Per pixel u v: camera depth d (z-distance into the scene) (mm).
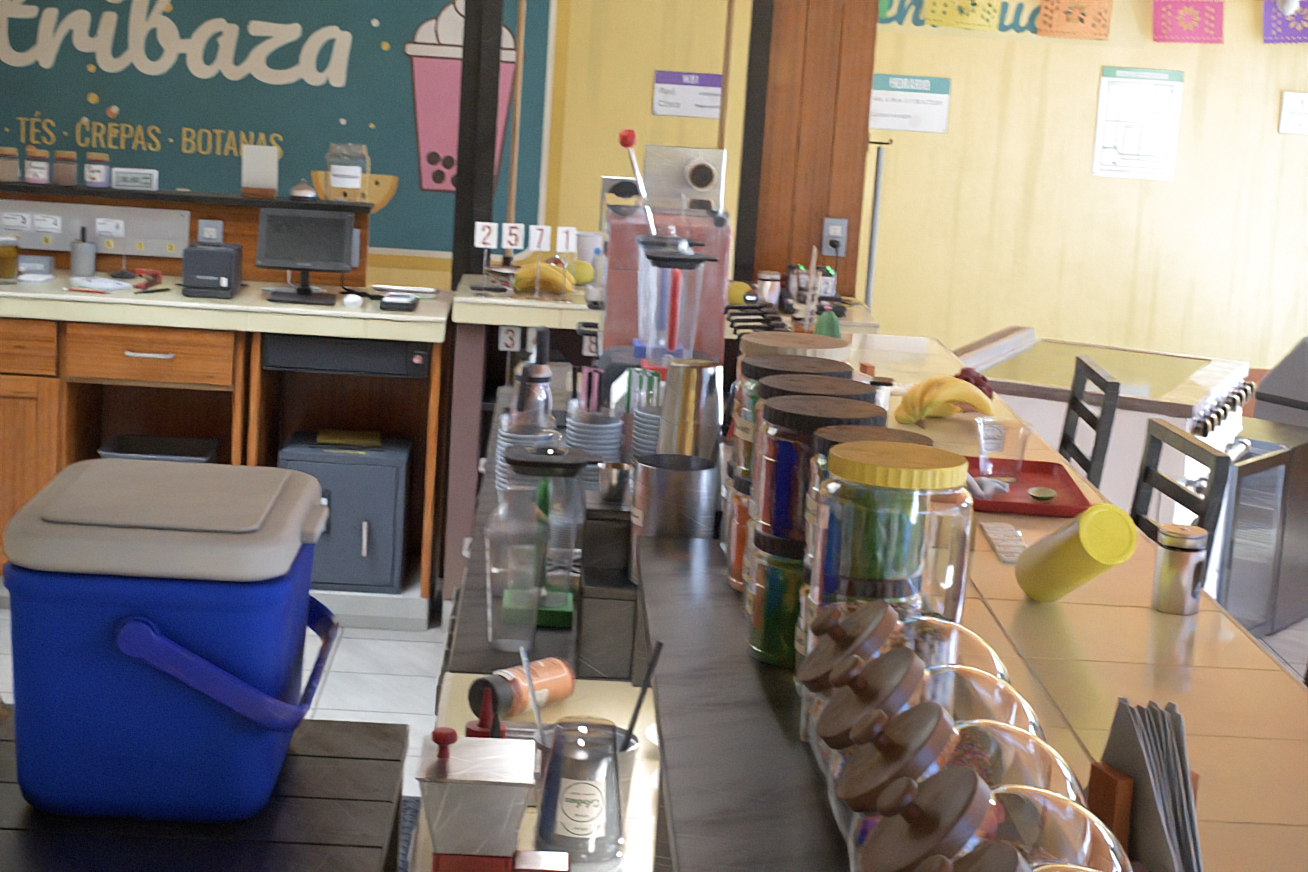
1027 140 8447
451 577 6606
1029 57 8391
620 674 3214
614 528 3296
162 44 8275
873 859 1674
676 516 3174
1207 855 2165
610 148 8401
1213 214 8522
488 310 6435
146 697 2242
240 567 2214
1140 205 8507
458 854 1949
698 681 2507
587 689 3159
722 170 5392
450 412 7145
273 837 2271
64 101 8301
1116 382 4760
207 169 8364
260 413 6552
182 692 2242
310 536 2332
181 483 2415
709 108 8383
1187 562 3037
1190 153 8477
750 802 2137
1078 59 8398
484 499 4287
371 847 2266
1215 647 2902
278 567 2236
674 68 8355
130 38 8267
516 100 7095
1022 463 3941
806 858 2006
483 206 6934
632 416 4531
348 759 2513
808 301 5286
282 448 6600
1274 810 2303
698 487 3176
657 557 3050
